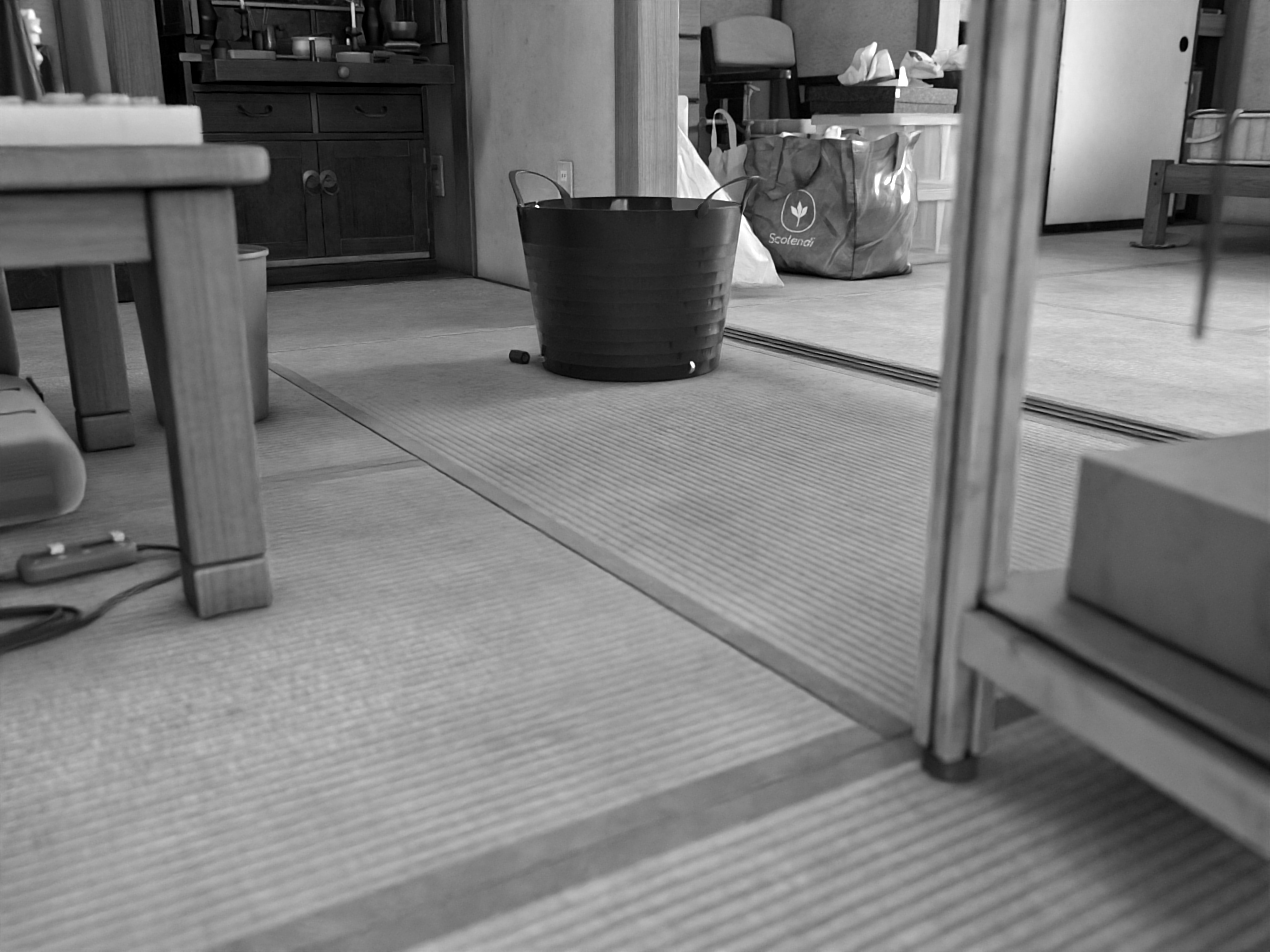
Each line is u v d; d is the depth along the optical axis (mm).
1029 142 739
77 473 1426
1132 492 753
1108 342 2612
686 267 2151
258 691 1007
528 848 787
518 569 1283
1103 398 2078
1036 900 734
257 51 3111
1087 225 5293
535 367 2354
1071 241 4871
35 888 747
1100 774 876
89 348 1707
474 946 694
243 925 712
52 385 2199
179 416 1091
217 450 1116
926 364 2376
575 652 1081
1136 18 5135
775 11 5270
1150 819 819
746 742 922
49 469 1398
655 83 2813
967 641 816
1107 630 761
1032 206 752
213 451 1114
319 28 3691
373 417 1950
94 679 1030
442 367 2356
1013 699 989
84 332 1698
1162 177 4524
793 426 1889
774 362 2399
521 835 802
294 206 3518
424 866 769
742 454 1729
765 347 2577
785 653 1076
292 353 2503
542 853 781
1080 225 5268
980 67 738
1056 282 3607
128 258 1048
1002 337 779
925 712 869
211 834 804
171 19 3174
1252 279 3668
